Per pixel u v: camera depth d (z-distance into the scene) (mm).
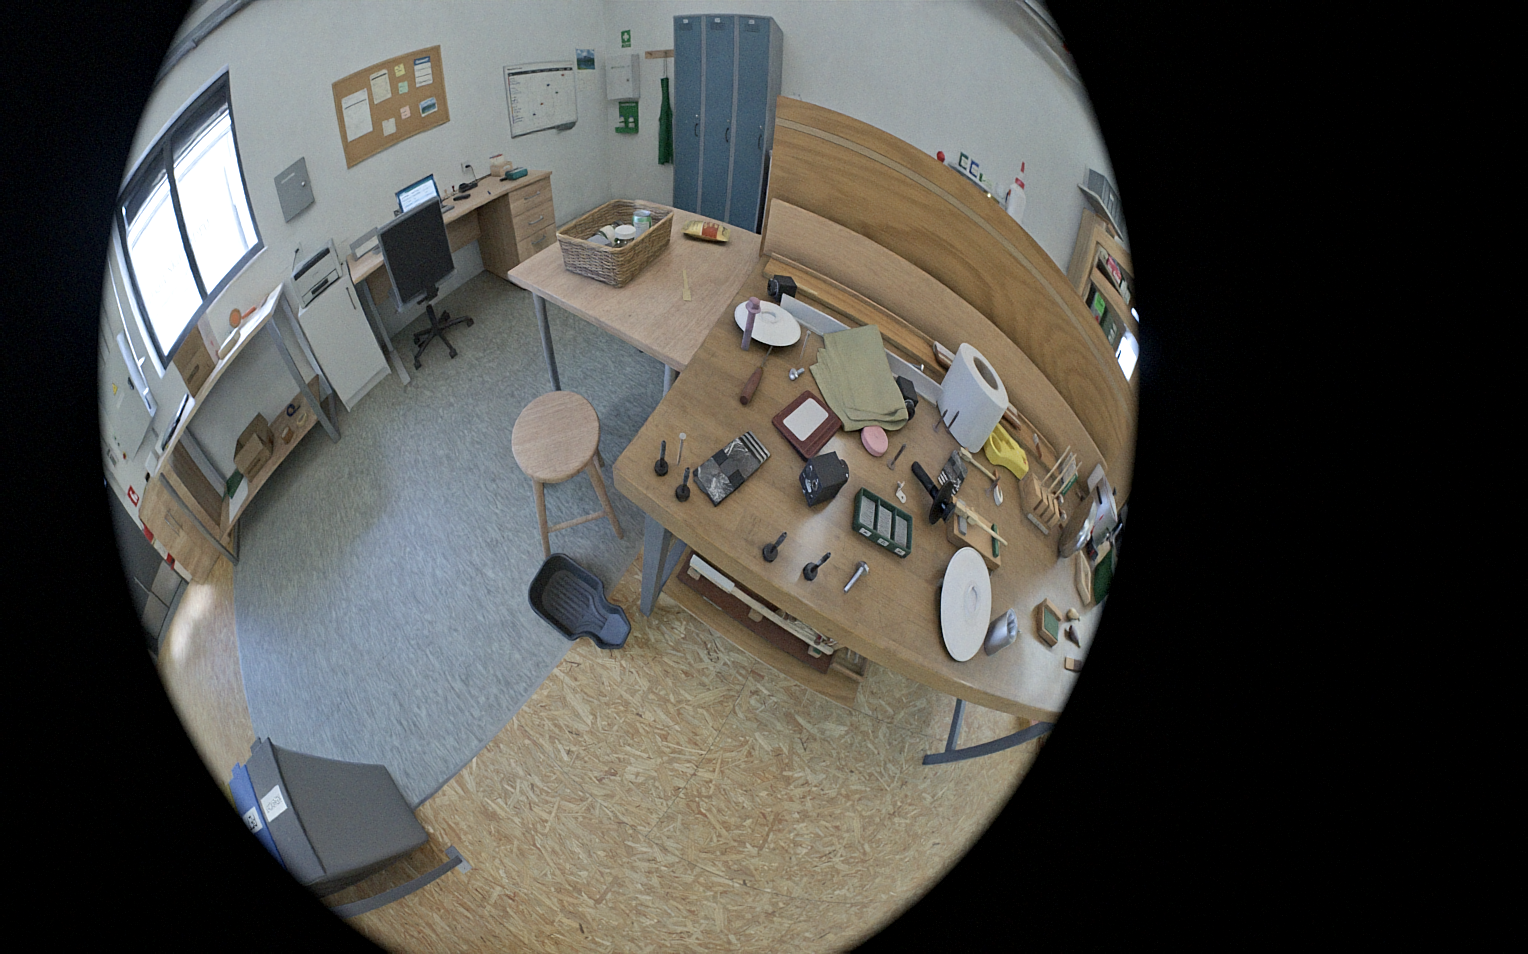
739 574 296
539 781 546
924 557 223
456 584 996
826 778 411
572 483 1307
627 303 806
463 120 1987
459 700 700
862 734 466
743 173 2225
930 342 465
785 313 525
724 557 299
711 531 309
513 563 1072
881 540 250
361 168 1461
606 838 413
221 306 727
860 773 362
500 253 2366
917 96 1100
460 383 1749
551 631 907
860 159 476
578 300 829
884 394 386
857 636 202
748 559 283
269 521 967
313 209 1246
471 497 1259
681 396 439
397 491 1255
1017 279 237
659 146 2936
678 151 2505
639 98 2888
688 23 1754
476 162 2261
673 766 582
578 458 857
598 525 1178
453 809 405
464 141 2083
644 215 902
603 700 750
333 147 1203
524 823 428
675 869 310
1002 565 144
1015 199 193
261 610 590
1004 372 314
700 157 2402
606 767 593
